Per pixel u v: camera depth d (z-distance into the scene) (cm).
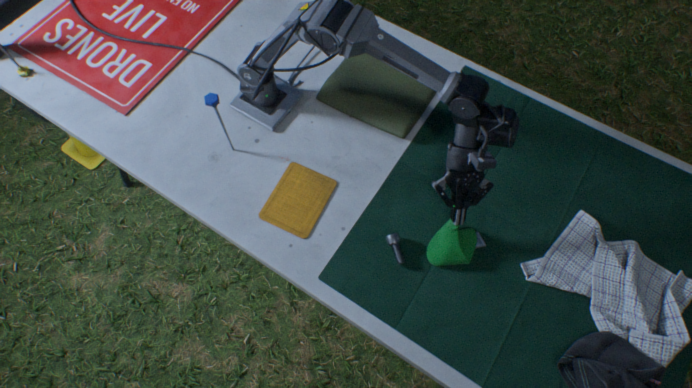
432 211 100.6
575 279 93.3
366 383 153.2
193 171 104.6
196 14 125.4
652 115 202.4
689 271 95.2
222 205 100.9
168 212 179.8
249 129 109.7
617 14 229.1
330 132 109.6
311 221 99.0
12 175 186.4
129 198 182.3
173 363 154.6
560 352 87.9
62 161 189.4
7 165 188.4
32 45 119.8
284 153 106.9
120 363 155.4
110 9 125.8
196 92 114.4
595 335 87.3
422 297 92.3
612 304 91.0
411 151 107.4
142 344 156.9
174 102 113.0
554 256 95.8
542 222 99.7
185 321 160.4
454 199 91.5
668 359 84.8
